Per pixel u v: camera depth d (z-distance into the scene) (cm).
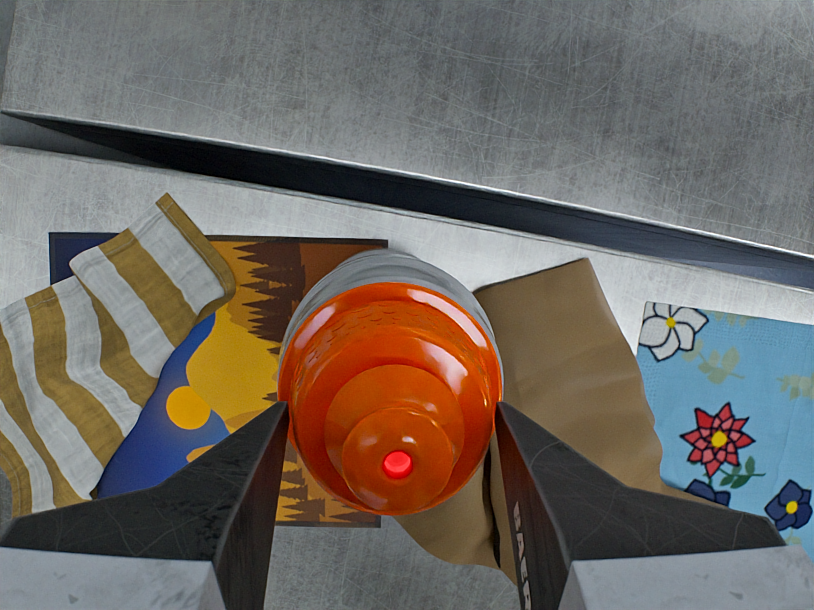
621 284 33.0
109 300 29.3
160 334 29.5
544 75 33.9
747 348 33.8
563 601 8.2
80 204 30.9
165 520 8.7
